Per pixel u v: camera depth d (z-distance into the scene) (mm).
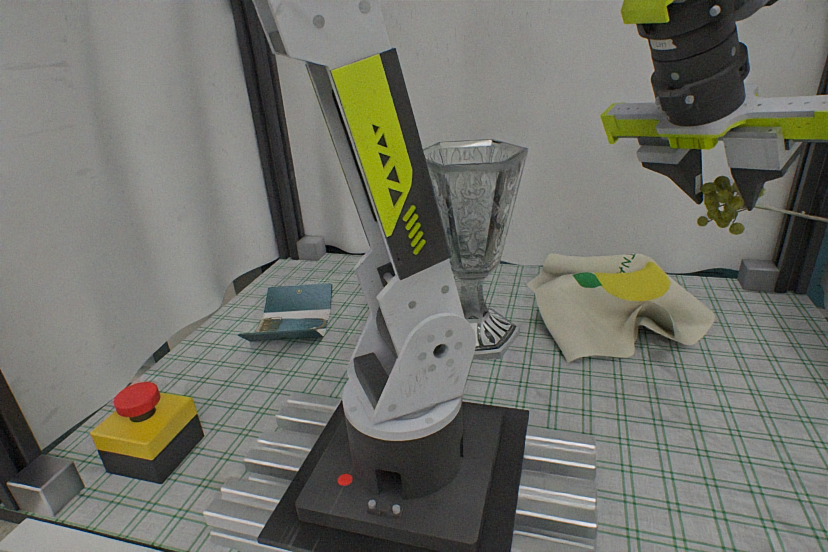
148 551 447
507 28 757
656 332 685
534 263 886
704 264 829
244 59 826
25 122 519
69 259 569
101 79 618
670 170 468
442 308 360
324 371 657
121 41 642
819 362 609
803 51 676
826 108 350
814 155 667
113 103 638
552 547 378
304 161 957
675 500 454
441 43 796
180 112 734
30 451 497
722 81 375
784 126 376
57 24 547
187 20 751
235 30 826
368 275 389
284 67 884
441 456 392
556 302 670
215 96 823
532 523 409
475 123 839
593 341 637
